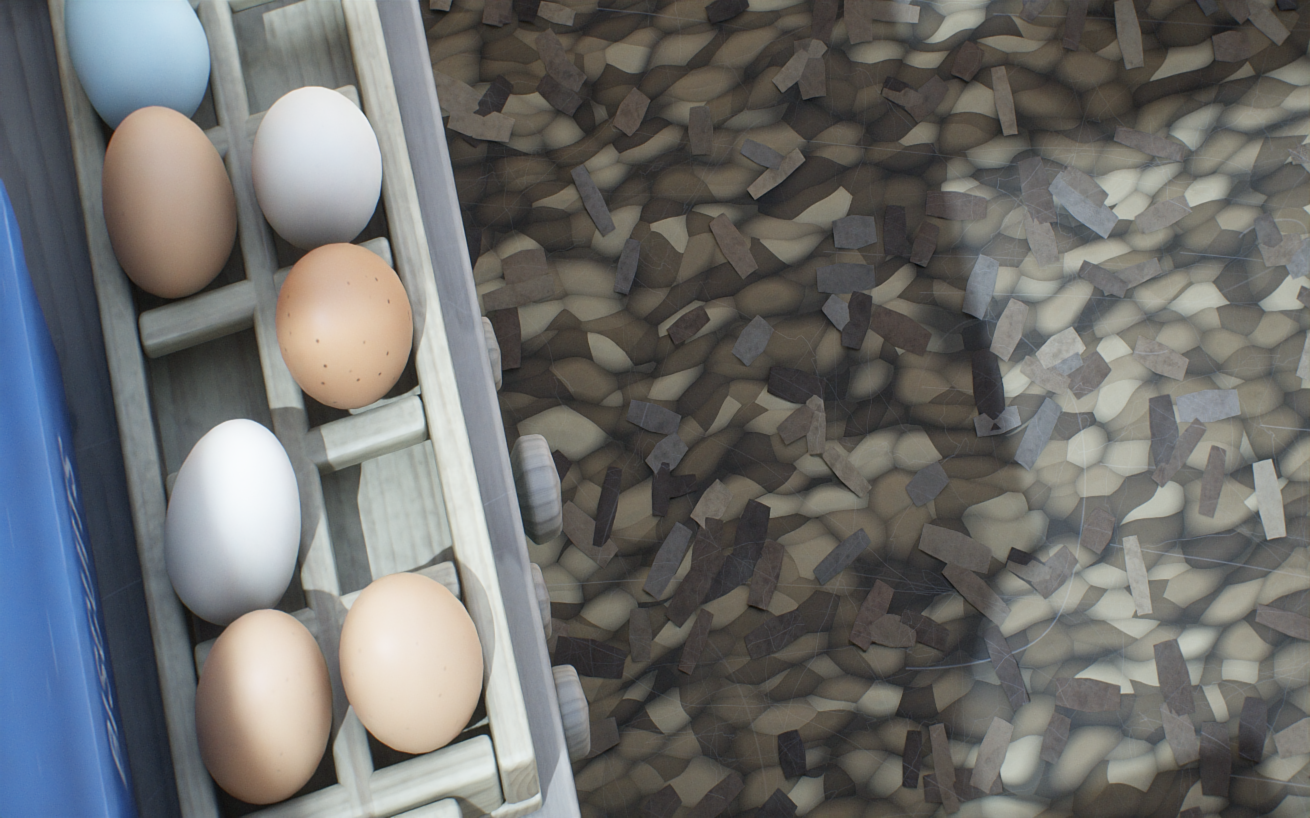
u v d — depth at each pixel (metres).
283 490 0.975
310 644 0.953
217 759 0.954
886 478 2.053
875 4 2.191
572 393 2.081
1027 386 2.078
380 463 1.044
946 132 2.153
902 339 2.091
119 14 1.035
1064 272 2.110
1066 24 2.183
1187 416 2.066
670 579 2.027
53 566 0.941
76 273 1.082
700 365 2.087
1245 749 1.974
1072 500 2.045
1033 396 2.075
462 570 0.998
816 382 2.079
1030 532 2.037
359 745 0.975
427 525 1.035
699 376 2.084
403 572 0.965
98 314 1.076
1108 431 2.064
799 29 2.187
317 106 1.016
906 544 2.035
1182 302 2.100
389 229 1.047
